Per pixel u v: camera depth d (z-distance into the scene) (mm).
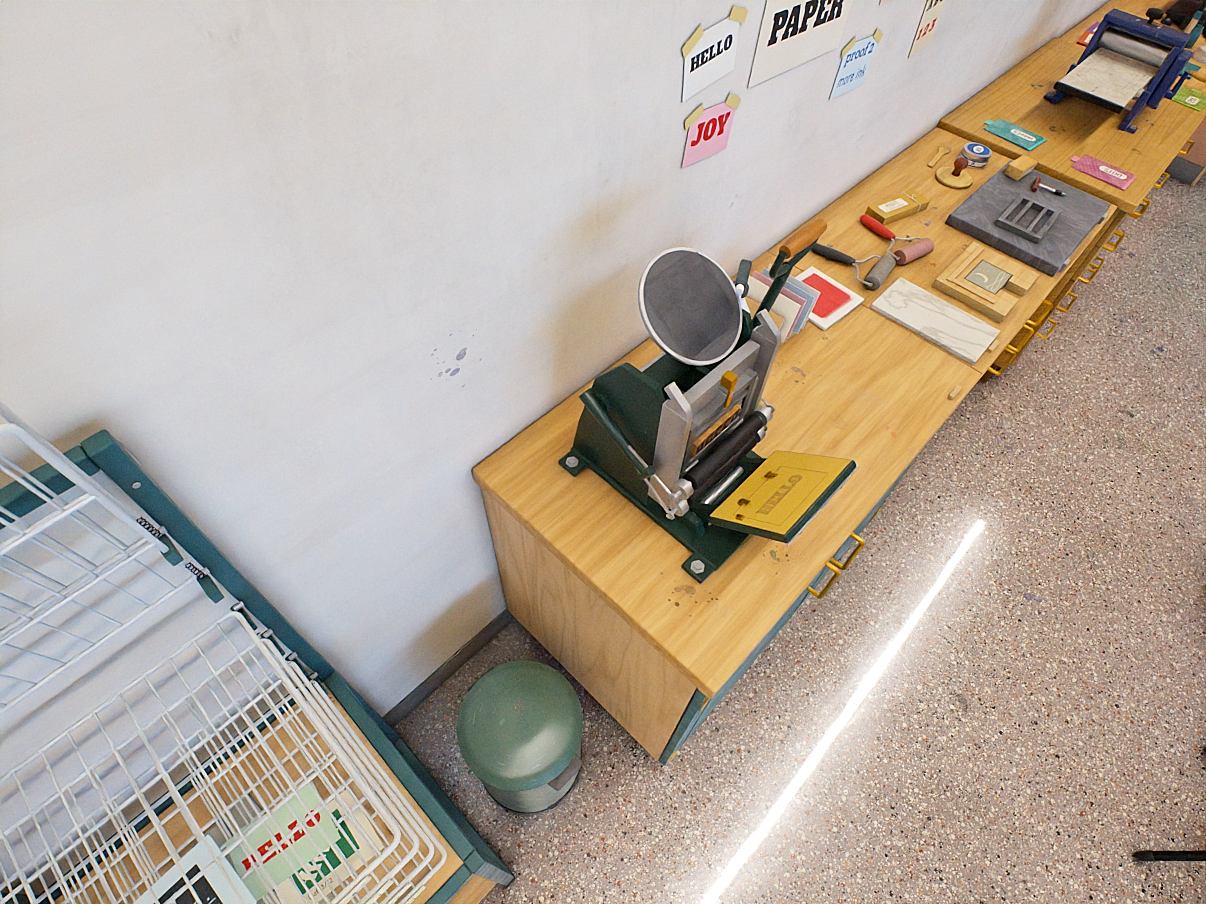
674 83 945
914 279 1514
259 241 628
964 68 1839
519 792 1241
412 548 1180
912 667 1737
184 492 737
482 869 1002
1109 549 1968
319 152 619
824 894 1426
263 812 957
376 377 858
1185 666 1753
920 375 1331
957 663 1746
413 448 1007
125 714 877
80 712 812
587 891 1419
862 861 1466
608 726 1628
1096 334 2546
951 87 1853
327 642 1155
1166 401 2344
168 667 887
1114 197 1735
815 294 1322
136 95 484
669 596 1030
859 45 1284
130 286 564
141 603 708
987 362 1360
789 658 1744
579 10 742
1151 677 1733
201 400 684
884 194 1722
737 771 1574
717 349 904
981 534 1987
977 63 1899
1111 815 1529
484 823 1492
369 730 1084
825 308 1429
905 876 1449
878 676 1721
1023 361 2440
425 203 748
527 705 1271
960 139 1915
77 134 471
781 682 1705
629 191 1022
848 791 1553
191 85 507
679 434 906
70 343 554
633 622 1015
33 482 510
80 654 688
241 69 527
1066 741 1630
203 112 525
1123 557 1952
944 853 1478
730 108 1084
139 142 504
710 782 1558
